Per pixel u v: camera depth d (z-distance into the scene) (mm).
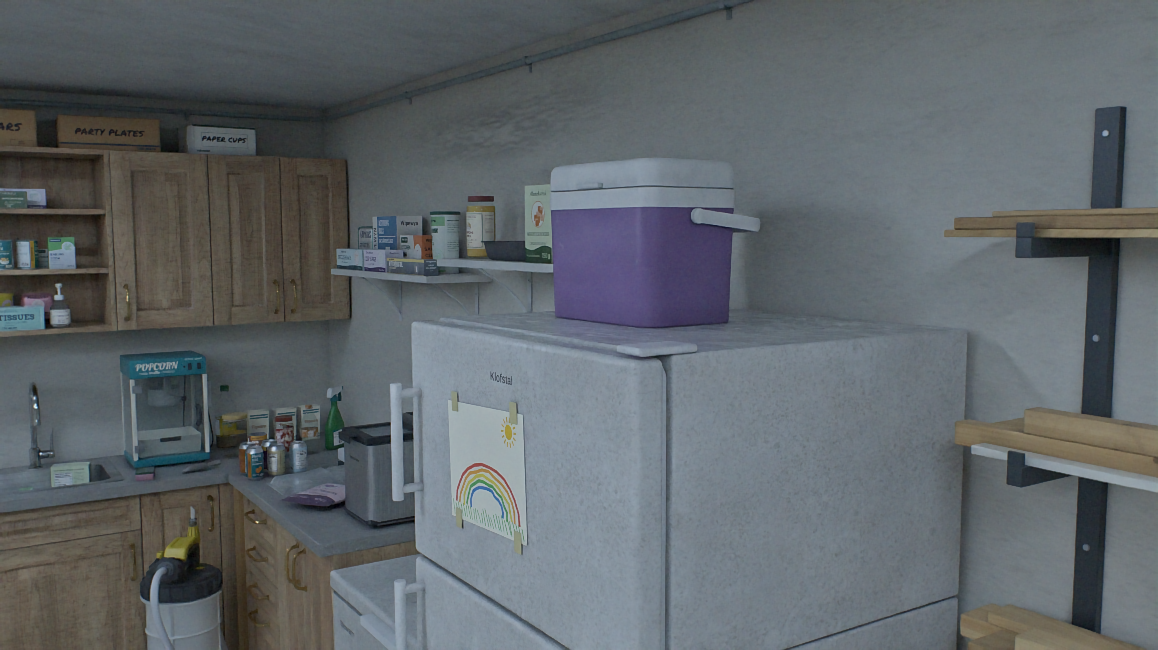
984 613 1707
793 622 1558
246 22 2694
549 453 1555
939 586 1752
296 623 3419
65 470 3911
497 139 3227
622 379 1378
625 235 1784
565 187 1926
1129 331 1556
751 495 1486
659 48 2499
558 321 1905
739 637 1496
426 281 3171
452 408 1832
